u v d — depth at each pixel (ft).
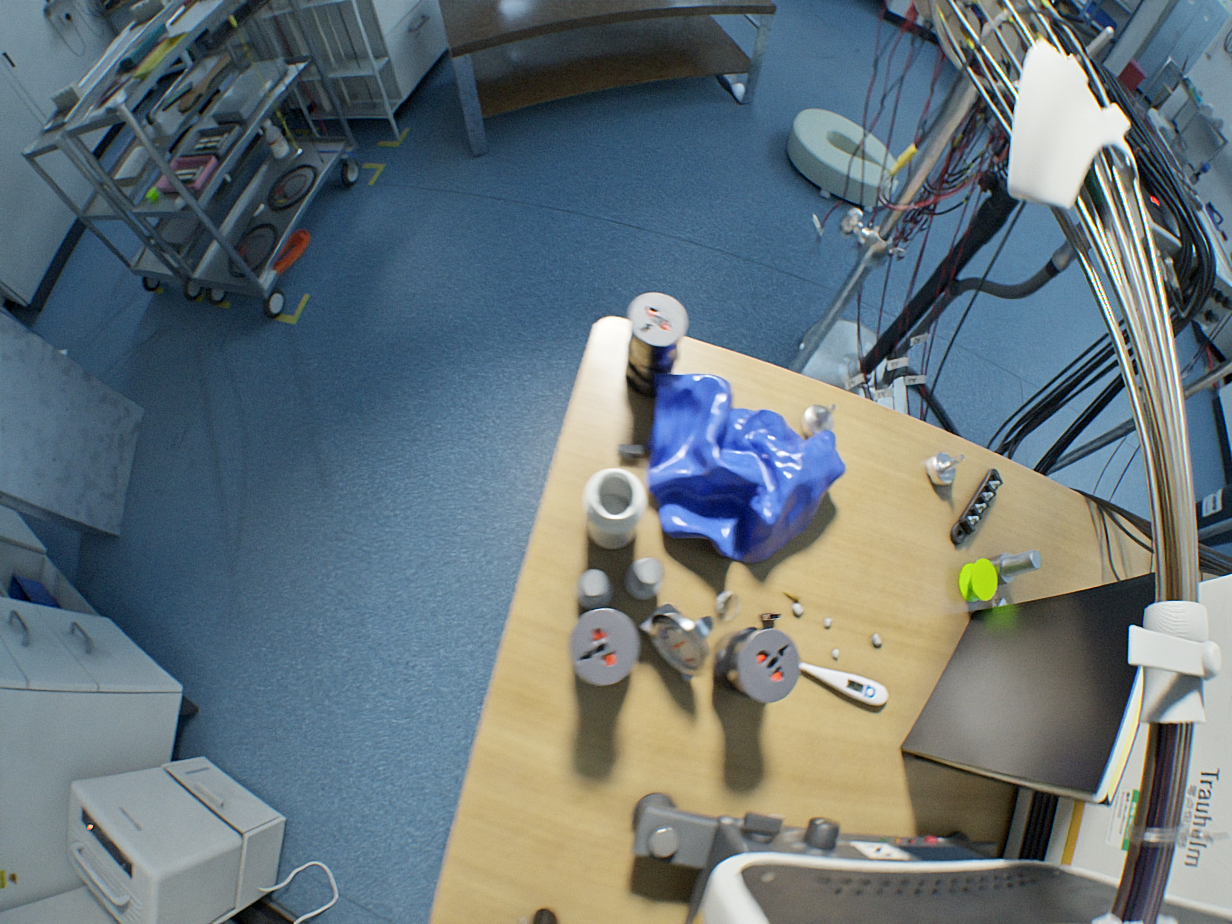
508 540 4.005
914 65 6.461
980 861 0.788
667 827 1.027
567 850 1.174
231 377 4.476
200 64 4.166
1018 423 2.367
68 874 1.622
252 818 2.892
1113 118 0.549
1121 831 0.632
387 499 4.098
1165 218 1.109
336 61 4.692
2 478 2.299
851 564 1.405
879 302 4.727
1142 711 0.342
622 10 4.107
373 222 5.029
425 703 3.615
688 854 1.028
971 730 0.983
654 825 1.053
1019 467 1.496
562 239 4.890
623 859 1.166
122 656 2.924
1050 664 0.844
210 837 2.340
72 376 3.202
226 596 3.808
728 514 1.357
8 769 1.319
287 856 3.135
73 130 2.058
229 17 2.422
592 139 5.373
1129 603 0.676
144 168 3.497
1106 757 0.523
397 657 3.716
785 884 0.662
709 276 4.760
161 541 3.938
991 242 5.134
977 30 1.047
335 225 5.044
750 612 1.370
